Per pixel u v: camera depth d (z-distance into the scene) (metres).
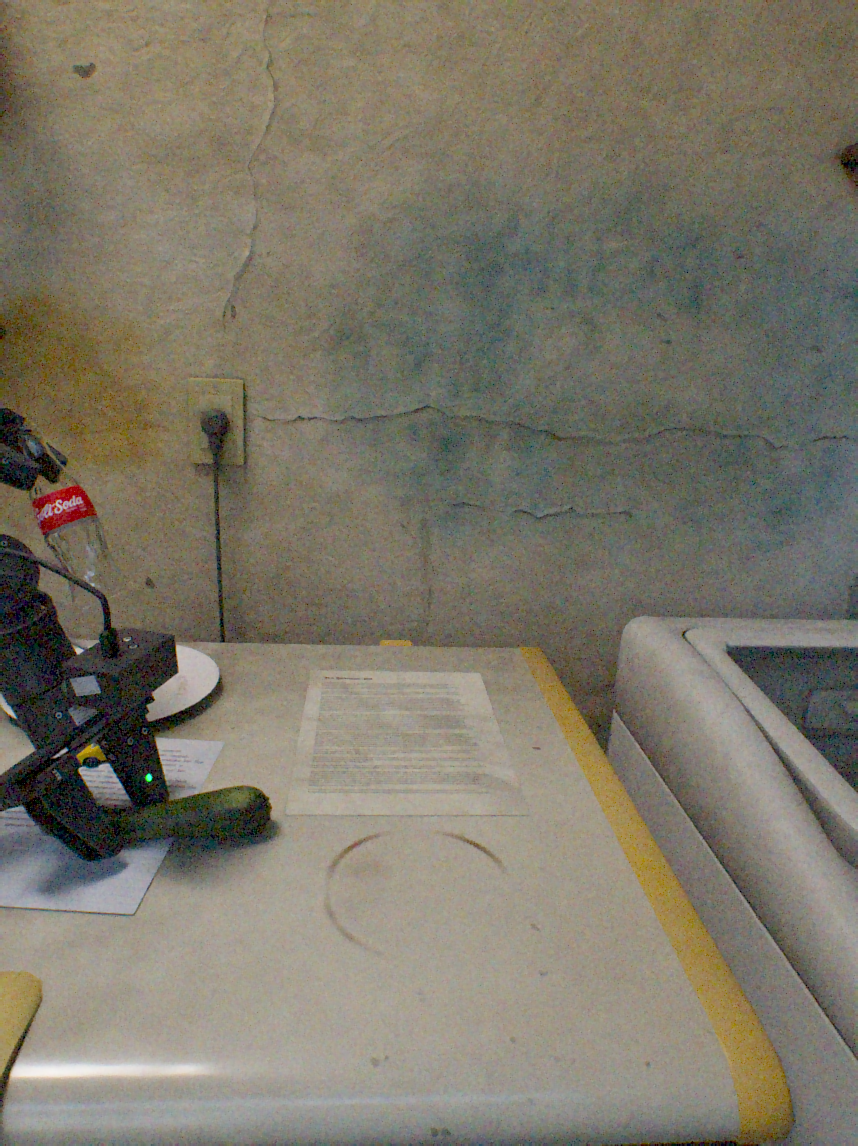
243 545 1.066
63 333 0.971
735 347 1.026
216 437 0.993
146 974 0.450
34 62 0.883
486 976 0.460
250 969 0.458
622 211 0.968
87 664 0.485
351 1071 0.398
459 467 1.052
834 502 1.099
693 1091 0.401
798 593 1.137
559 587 1.112
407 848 0.579
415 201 0.951
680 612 1.135
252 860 0.557
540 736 0.763
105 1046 0.403
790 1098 0.403
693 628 0.871
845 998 0.483
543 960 0.474
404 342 1.000
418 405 1.025
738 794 0.631
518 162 0.944
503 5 0.894
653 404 1.042
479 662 0.948
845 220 0.986
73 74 0.889
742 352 1.029
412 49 0.902
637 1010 0.439
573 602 1.120
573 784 0.677
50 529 0.653
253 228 0.949
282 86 0.905
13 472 0.648
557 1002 0.443
